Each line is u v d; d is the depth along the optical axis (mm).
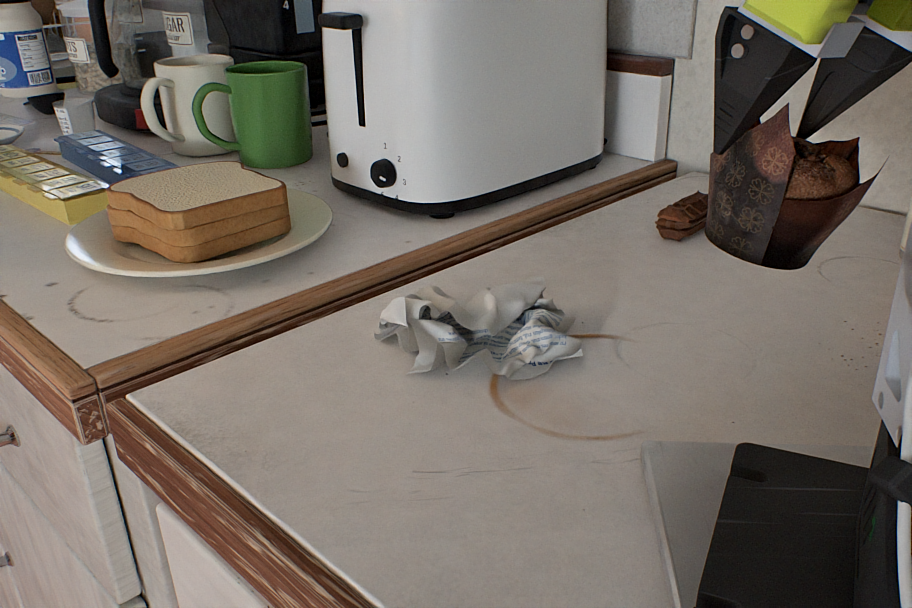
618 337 504
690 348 490
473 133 667
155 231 588
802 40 281
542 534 346
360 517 358
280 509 364
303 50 1042
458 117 654
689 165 834
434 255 624
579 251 632
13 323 525
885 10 305
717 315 529
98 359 481
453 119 653
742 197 370
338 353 492
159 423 428
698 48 786
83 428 465
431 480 380
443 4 617
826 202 352
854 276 580
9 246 651
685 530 330
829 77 390
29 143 953
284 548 342
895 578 224
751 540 311
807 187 357
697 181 789
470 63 643
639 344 495
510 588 319
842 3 278
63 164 868
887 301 543
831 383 451
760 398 438
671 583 306
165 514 449
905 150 684
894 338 274
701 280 579
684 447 381
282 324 543
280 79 795
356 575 326
